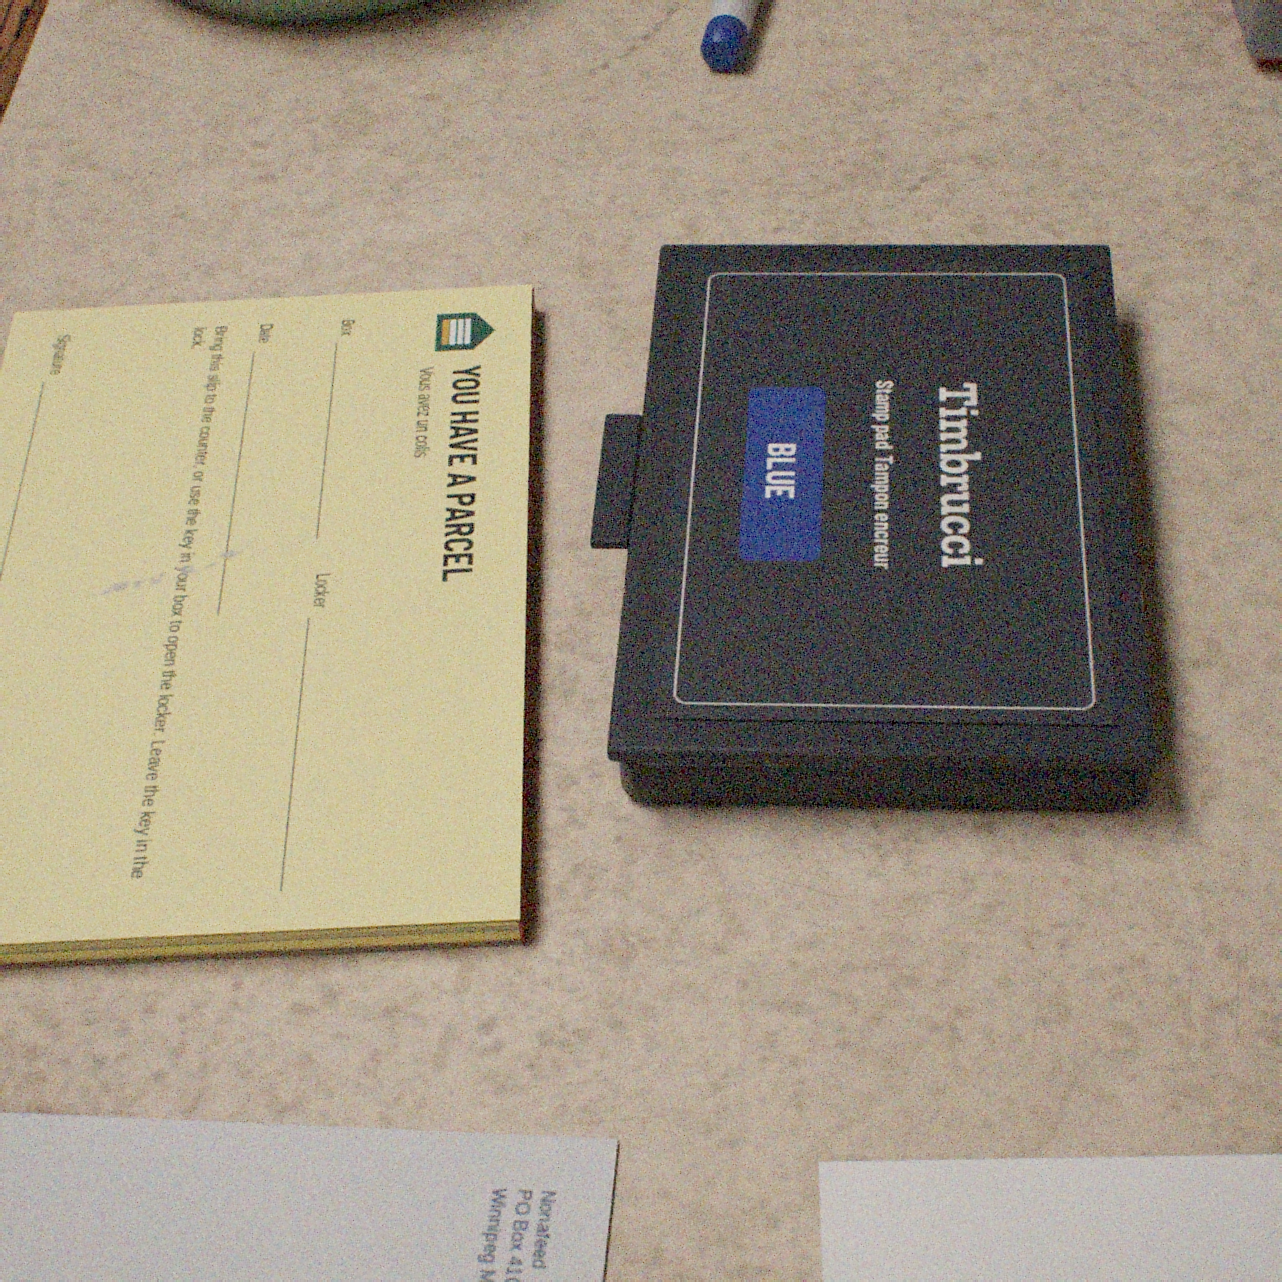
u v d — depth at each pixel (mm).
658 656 372
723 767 363
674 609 379
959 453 399
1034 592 377
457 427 422
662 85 498
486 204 474
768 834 366
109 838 364
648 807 371
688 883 361
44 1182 331
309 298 448
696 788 367
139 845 363
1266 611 392
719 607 378
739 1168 328
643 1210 324
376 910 353
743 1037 342
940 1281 315
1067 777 360
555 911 358
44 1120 337
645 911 358
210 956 355
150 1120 337
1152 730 358
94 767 374
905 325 422
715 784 366
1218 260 452
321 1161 331
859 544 386
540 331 447
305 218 474
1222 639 388
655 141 485
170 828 365
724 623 376
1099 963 348
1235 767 371
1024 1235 318
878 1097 334
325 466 417
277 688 383
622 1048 342
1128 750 356
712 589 381
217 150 490
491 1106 336
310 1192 328
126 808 368
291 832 363
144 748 376
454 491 411
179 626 393
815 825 367
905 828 366
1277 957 347
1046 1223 319
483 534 404
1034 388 409
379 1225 324
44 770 374
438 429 422
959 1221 320
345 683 383
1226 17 505
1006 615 374
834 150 480
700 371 416
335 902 354
